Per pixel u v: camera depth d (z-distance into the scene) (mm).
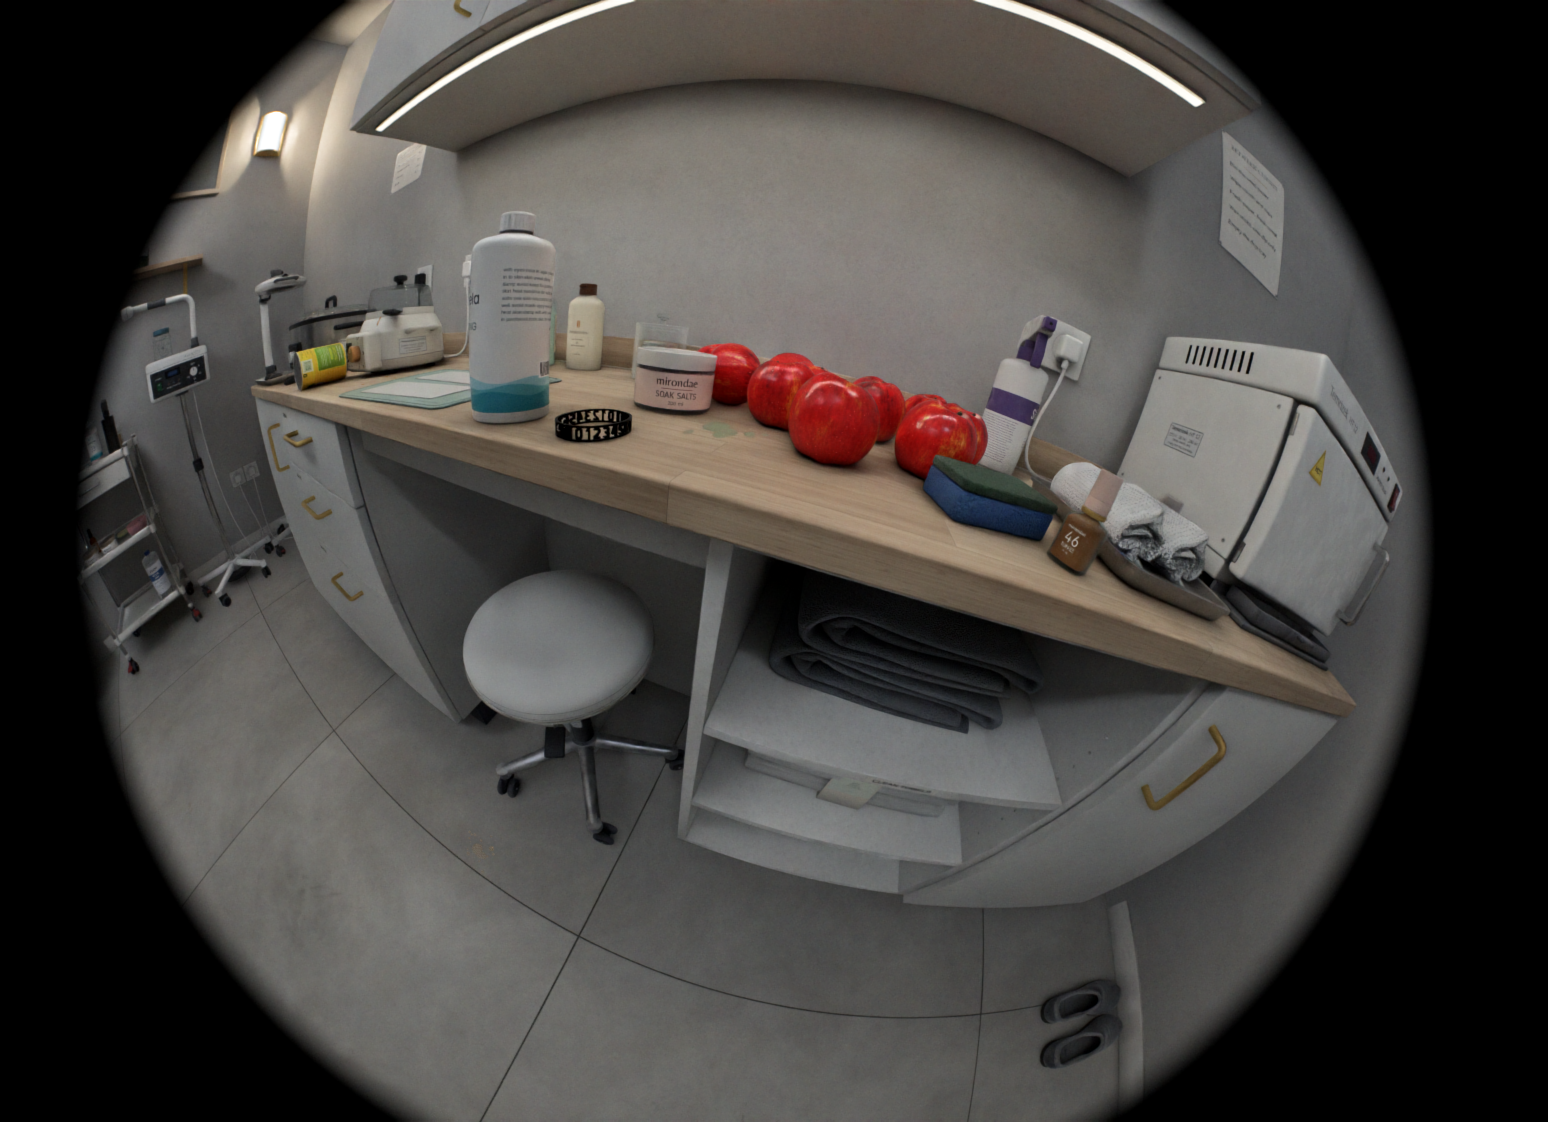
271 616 726
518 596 590
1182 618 183
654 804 754
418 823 519
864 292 501
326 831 372
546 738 492
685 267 547
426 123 300
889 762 358
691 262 541
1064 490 319
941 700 397
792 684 439
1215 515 250
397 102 193
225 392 579
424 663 582
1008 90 214
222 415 597
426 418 257
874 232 450
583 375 522
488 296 206
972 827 451
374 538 436
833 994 413
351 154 438
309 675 660
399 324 432
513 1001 286
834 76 307
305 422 359
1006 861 362
